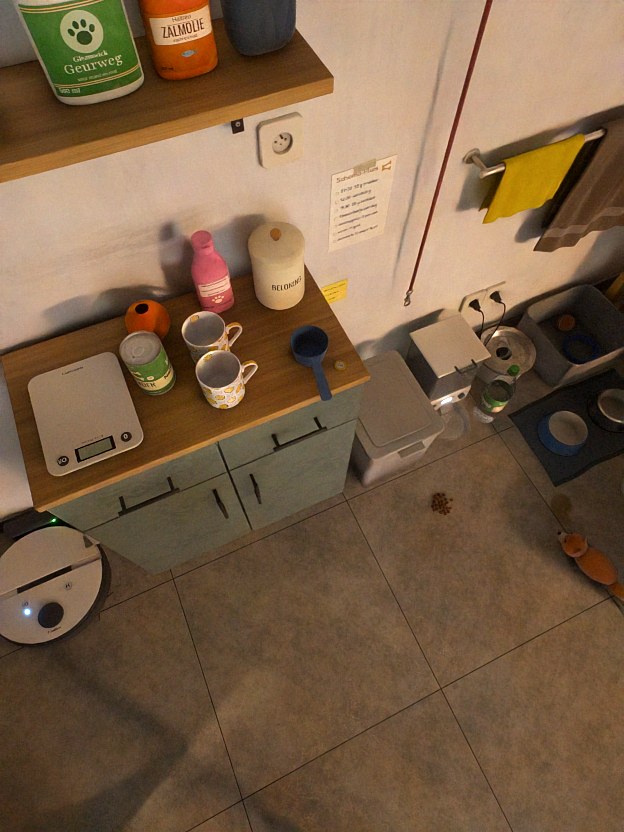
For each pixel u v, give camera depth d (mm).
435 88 952
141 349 895
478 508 1697
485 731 1415
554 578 1598
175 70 612
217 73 632
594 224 1500
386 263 1337
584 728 1420
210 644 1508
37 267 908
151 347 897
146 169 842
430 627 1532
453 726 1419
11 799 1346
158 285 1062
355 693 1453
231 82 624
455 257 1454
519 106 1080
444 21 852
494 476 1748
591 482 1740
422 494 1718
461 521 1677
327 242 1172
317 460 1296
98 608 1506
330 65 829
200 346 924
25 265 895
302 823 1323
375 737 1406
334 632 1524
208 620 1538
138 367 884
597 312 1948
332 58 821
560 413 1806
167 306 1071
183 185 894
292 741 1401
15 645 1507
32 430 940
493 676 1475
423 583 1588
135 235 938
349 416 1141
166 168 855
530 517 1684
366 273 1336
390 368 1556
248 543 1641
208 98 610
